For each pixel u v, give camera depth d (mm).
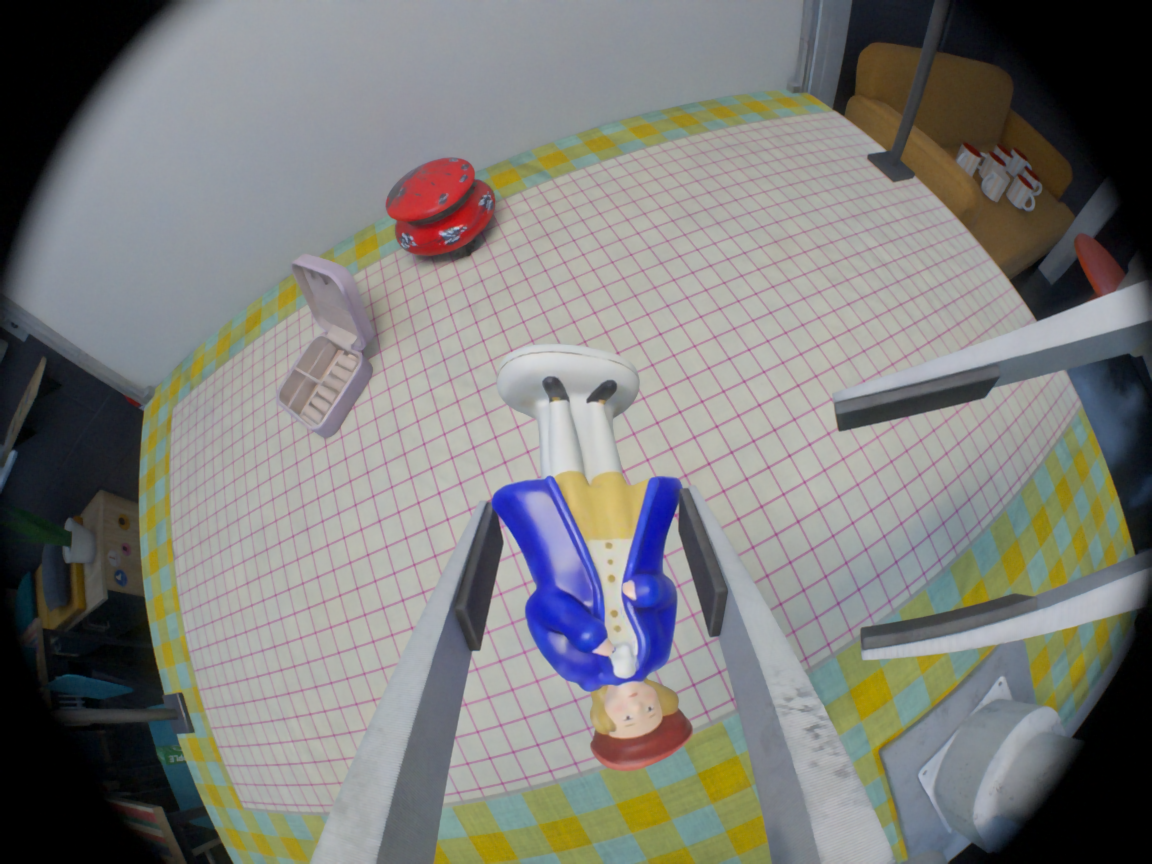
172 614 388
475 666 331
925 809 197
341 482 409
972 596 274
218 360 518
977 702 226
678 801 267
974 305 367
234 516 418
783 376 376
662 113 547
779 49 469
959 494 308
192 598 391
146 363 493
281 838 270
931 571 292
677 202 469
